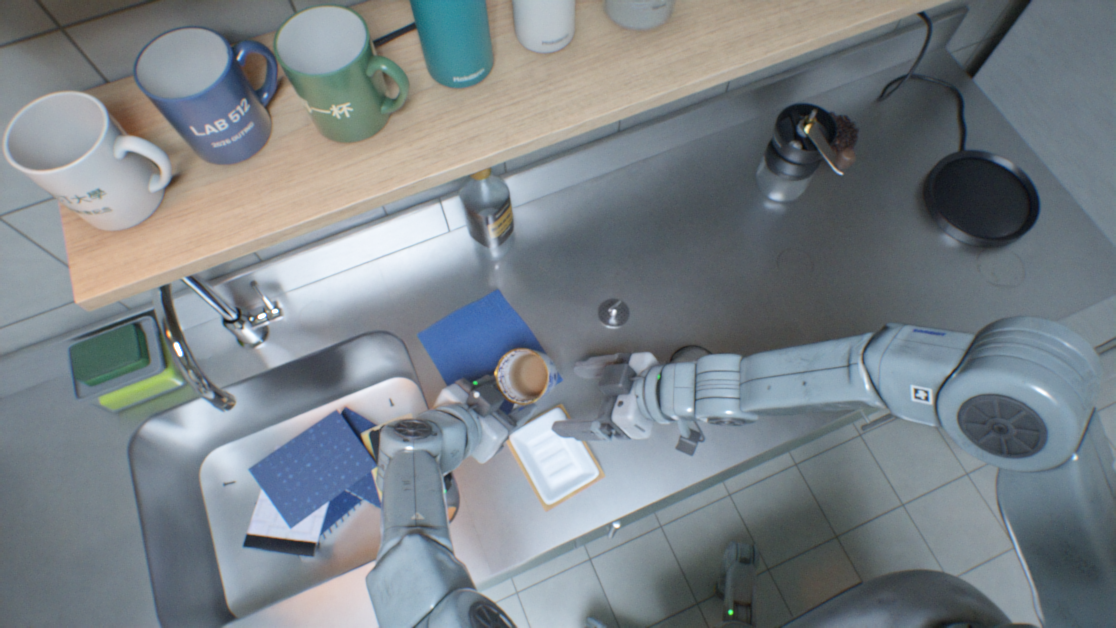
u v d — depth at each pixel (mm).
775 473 1860
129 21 667
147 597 964
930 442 1888
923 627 797
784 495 1838
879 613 809
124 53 692
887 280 1142
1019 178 1198
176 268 627
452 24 622
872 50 1236
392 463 701
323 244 1078
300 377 1149
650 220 1192
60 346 1028
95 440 1052
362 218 1081
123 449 1046
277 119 689
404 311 1130
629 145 1182
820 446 1888
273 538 1118
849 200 1203
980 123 1264
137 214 632
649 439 1043
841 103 1285
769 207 1199
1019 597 1734
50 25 640
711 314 1122
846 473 1858
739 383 738
